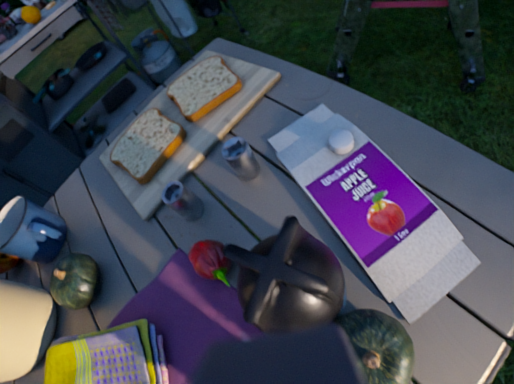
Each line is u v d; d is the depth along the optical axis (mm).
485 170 241
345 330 180
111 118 1614
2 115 1057
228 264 263
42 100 1530
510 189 223
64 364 251
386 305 217
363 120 320
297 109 360
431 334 192
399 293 215
